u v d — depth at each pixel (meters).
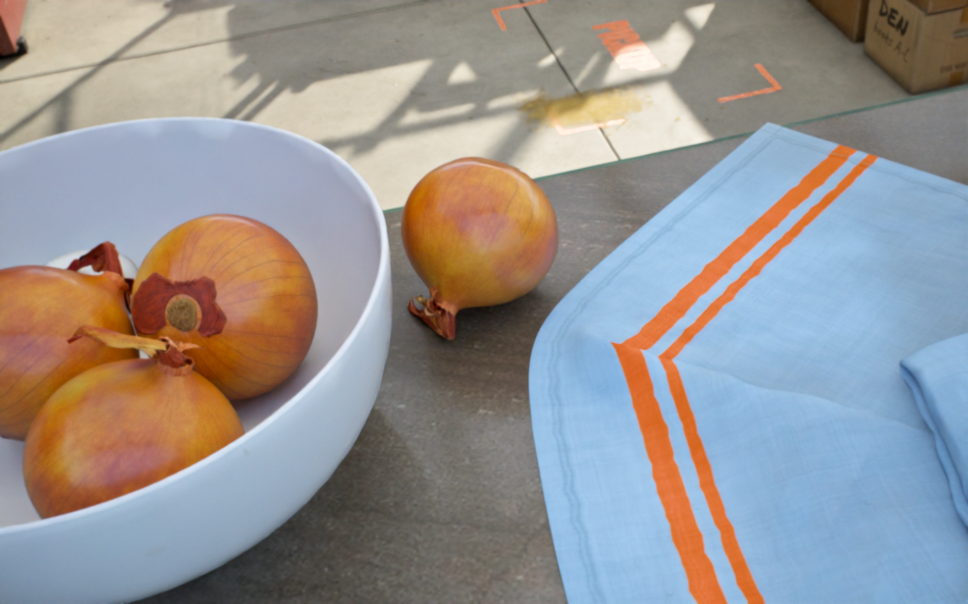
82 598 0.359
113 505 0.330
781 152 0.622
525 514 0.442
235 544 0.375
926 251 0.544
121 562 0.348
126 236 0.533
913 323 0.506
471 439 0.476
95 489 0.359
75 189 0.518
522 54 3.892
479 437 0.476
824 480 0.430
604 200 0.603
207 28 4.276
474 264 0.494
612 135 3.434
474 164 0.508
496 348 0.519
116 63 4.112
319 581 0.426
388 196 3.282
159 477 0.364
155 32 4.289
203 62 4.057
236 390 0.440
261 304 0.426
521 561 0.425
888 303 0.518
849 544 0.412
